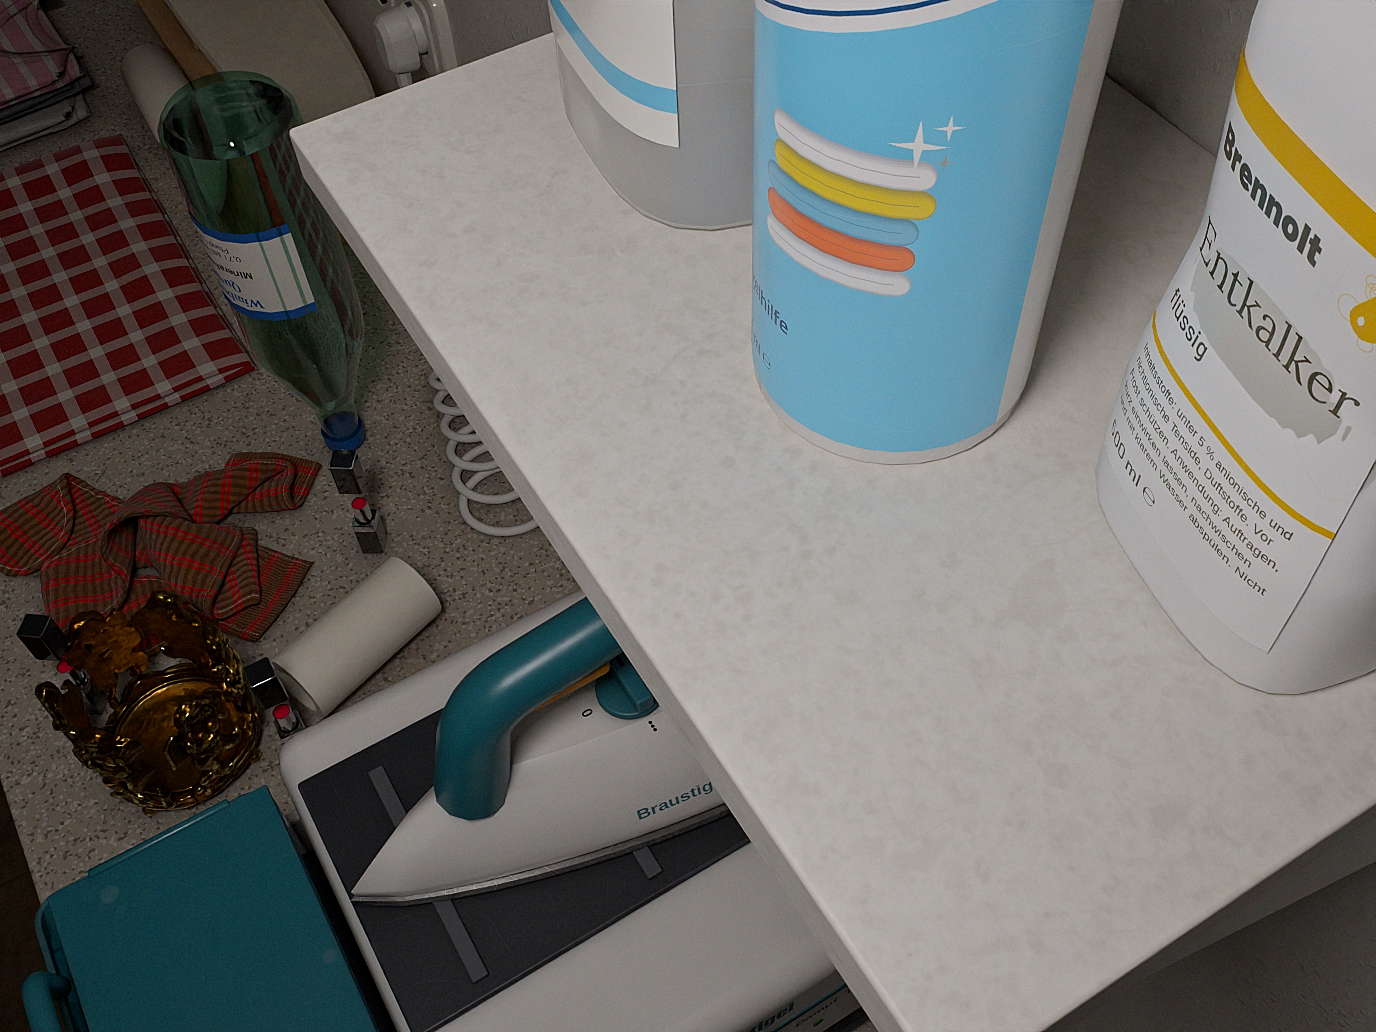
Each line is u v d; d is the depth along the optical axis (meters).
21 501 0.958
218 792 0.837
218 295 1.098
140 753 0.770
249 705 0.824
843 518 0.302
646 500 0.306
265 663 0.780
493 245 0.358
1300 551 0.238
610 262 0.353
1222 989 0.577
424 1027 0.600
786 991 0.615
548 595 0.915
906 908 0.249
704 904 0.632
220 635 0.784
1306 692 0.272
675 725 0.289
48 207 1.159
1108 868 0.252
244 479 0.948
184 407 1.027
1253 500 0.242
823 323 0.281
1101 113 0.382
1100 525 0.298
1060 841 0.255
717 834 0.648
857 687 0.276
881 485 0.307
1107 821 0.257
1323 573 0.240
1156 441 0.265
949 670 0.278
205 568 0.902
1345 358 0.212
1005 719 0.271
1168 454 0.262
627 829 0.628
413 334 0.358
